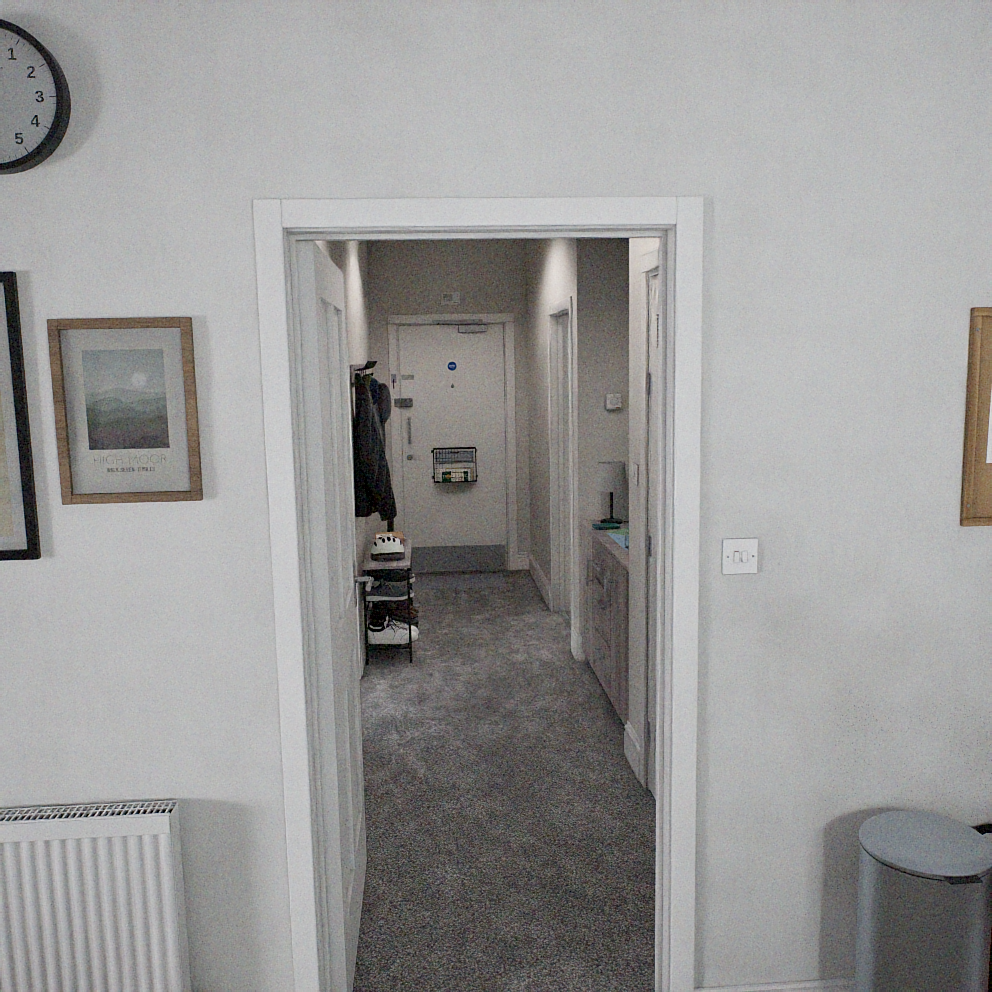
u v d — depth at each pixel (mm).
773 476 2215
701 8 2057
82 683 2159
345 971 2440
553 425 6358
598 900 3043
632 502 3945
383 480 5298
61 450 2065
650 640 3705
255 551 2147
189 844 2232
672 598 2238
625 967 2706
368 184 2055
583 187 2090
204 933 2266
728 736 2298
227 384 2091
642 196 2093
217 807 2225
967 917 2041
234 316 2072
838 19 2082
